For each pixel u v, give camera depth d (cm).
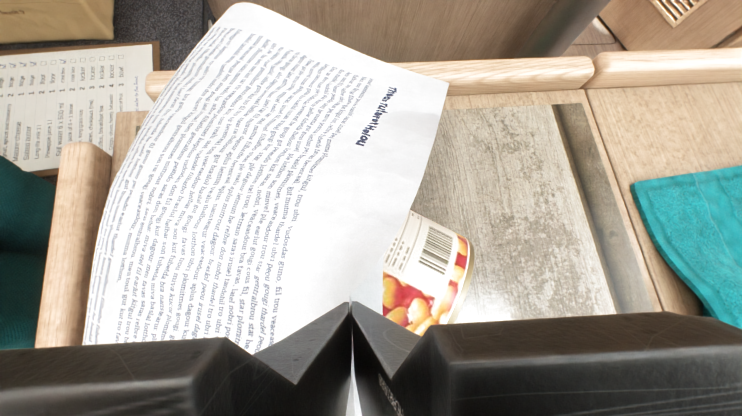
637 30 119.4
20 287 27.5
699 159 26.0
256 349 11.7
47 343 16.7
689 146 26.3
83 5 48.3
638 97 27.2
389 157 13.7
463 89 25.0
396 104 17.4
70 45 53.5
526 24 83.2
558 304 21.5
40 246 31.2
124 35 55.1
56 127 48.2
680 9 106.3
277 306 11.7
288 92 16.9
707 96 28.0
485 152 24.2
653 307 22.2
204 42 18.7
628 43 123.6
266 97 16.5
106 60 52.1
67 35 52.6
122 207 14.4
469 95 25.6
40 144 47.3
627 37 123.1
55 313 17.1
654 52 25.8
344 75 18.7
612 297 22.0
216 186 13.7
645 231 23.7
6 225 27.4
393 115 16.5
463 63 24.2
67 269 17.8
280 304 11.7
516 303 21.2
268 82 17.2
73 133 48.2
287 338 6.6
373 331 6.8
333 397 6.7
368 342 6.2
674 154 25.9
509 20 81.3
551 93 26.4
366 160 13.5
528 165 24.2
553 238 22.8
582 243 22.9
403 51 87.0
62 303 17.3
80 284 18.0
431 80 20.1
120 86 51.1
